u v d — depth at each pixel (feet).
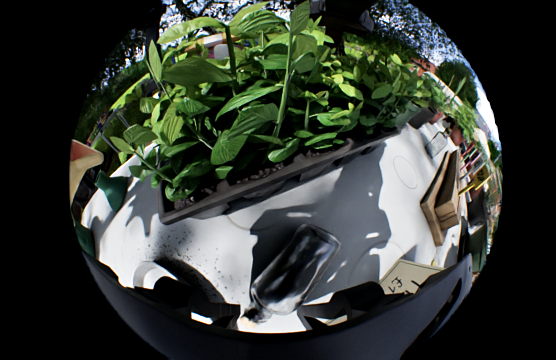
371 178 0.508
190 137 0.175
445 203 0.308
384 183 0.500
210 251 0.341
